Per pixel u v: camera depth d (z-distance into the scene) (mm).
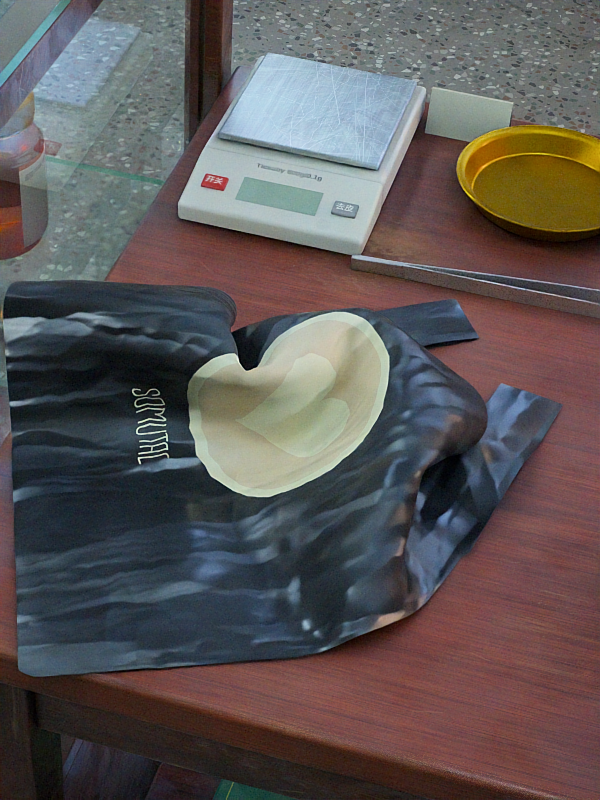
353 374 980
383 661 880
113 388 983
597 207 1188
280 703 856
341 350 971
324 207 1142
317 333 960
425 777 837
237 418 975
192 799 1453
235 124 1188
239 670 871
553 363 1065
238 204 1144
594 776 833
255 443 982
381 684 869
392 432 927
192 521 934
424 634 895
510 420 1019
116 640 875
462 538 943
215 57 1283
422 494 969
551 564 937
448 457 979
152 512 935
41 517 932
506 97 2738
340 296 1105
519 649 891
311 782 918
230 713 851
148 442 982
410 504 905
